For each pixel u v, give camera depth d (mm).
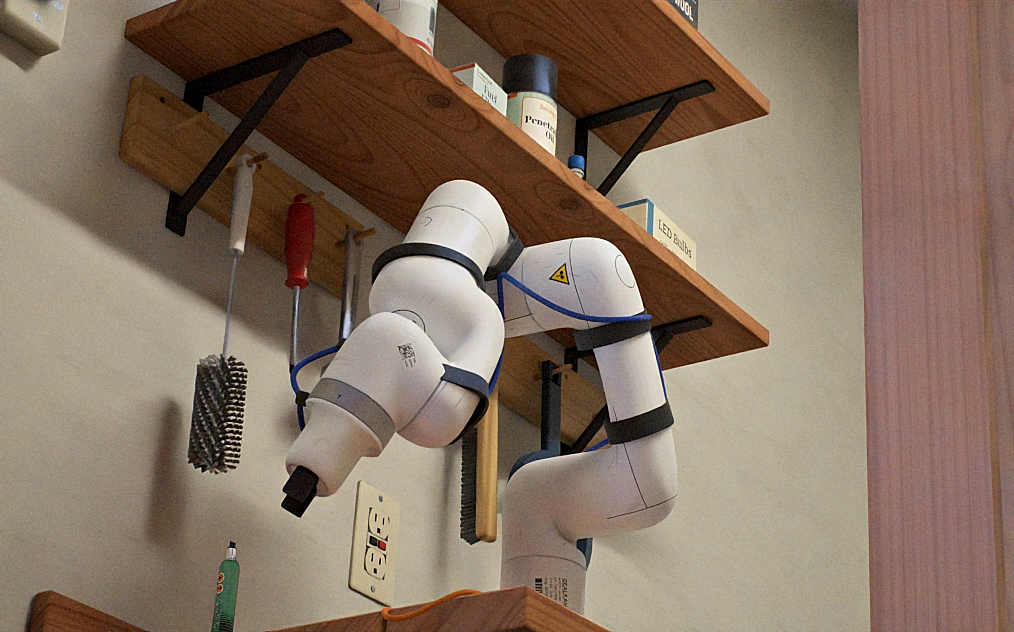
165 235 2019
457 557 2298
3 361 1813
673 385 2781
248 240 2115
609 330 1955
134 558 1892
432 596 2246
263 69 2056
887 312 449
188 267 2036
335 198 2256
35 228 1878
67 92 1950
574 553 2002
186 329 2015
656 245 2360
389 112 2122
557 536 2006
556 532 2015
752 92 2655
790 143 3252
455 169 2214
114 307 1940
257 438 2066
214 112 2119
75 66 1966
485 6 2509
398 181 2242
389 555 2194
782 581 2917
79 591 1828
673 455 1999
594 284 1958
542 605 1498
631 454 1966
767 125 3197
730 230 3017
